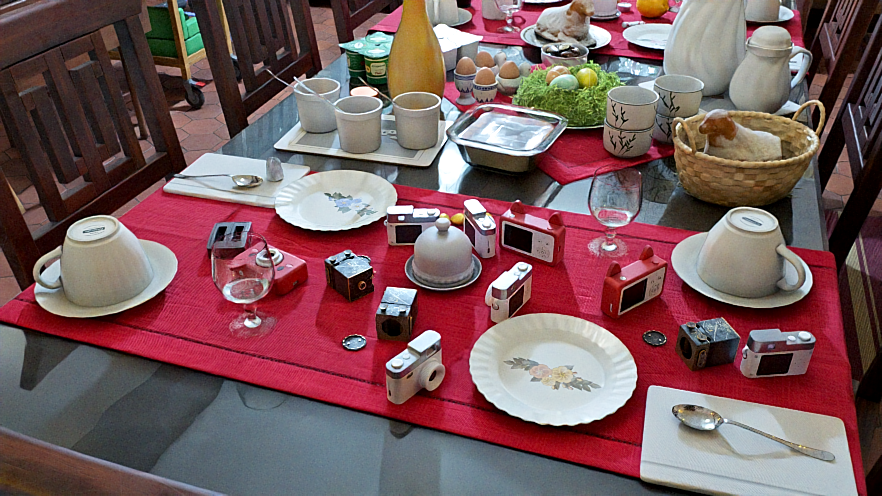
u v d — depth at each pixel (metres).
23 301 1.078
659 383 0.935
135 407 0.919
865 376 1.316
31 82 2.558
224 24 3.698
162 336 1.015
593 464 0.831
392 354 0.982
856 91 1.690
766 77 1.535
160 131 1.511
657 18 2.141
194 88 3.525
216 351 0.989
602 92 1.516
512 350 0.978
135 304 1.038
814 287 1.094
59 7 1.278
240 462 0.848
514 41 1.986
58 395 0.937
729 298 1.052
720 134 1.257
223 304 1.073
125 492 0.436
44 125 1.266
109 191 1.401
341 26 2.242
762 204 1.280
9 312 1.057
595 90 1.516
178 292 1.096
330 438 0.877
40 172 1.265
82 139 1.340
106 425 0.895
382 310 0.989
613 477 0.827
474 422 0.883
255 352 0.988
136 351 0.990
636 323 1.029
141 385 0.951
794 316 1.041
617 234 1.215
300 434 0.882
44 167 1.272
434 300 1.075
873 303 2.305
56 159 1.296
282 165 1.403
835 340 0.996
